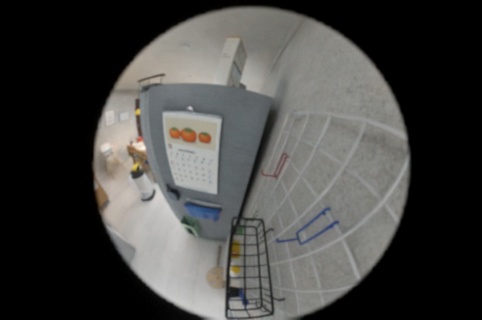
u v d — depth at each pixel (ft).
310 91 0.516
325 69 0.330
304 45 0.482
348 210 0.218
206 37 0.987
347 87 0.225
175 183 1.608
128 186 3.502
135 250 1.293
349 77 0.193
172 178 1.592
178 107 0.952
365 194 0.171
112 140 2.863
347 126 0.265
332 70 0.280
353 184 0.225
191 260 2.483
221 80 0.960
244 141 1.287
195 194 1.850
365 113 0.173
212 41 1.203
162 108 0.909
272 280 0.430
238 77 1.236
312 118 0.502
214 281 2.002
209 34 0.889
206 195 1.868
